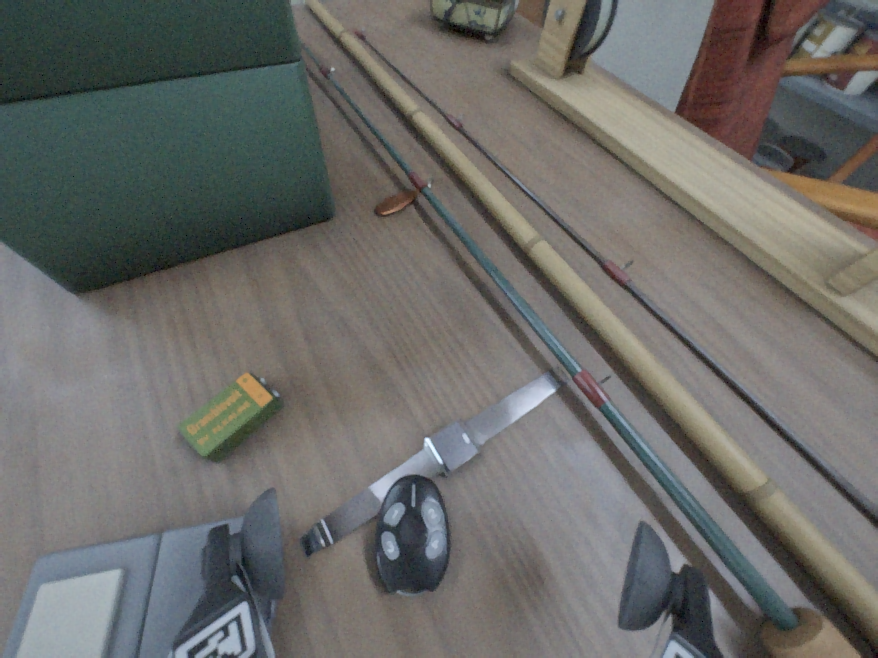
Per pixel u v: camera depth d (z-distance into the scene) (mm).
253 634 108
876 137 835
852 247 321
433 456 206
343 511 189
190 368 225
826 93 1040
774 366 264
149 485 189
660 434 228
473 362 244
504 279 261
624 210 347
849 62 782
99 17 156
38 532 174
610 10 395
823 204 452
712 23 532
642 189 368
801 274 296
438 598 173
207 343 235
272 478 195
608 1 388
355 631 164
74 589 141
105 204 211
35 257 214
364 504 192
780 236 321
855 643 178
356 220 308
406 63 475
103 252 231
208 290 257
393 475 200
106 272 242
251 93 205
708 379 253
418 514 180
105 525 178
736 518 205
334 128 379
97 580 144
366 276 276
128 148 196
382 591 173
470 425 218
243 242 278
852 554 200
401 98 393
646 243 324
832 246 319
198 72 186
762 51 585
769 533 202
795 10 493
